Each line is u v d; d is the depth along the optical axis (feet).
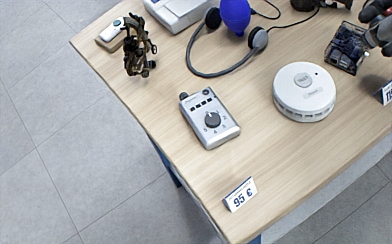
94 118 5.952
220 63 1.936
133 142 5.364
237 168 1.698
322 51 1.565
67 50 6.965
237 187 1.561
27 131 6.749
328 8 1.590
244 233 1.580
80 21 7.090
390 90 1.235
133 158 5.272
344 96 1.439
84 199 5.517
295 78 1.508
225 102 1.845
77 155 5.884
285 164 1.553
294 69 1.534
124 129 5.537
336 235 3.343
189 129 1.925
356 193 3.311
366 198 3.219
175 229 4.556
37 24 7.916
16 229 6.069
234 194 1.581
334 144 1.422
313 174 1.454
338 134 1.420
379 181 3.159
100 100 6.014
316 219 3.539
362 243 3.127
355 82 1.413
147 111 2.125
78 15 7.206
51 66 7.053
